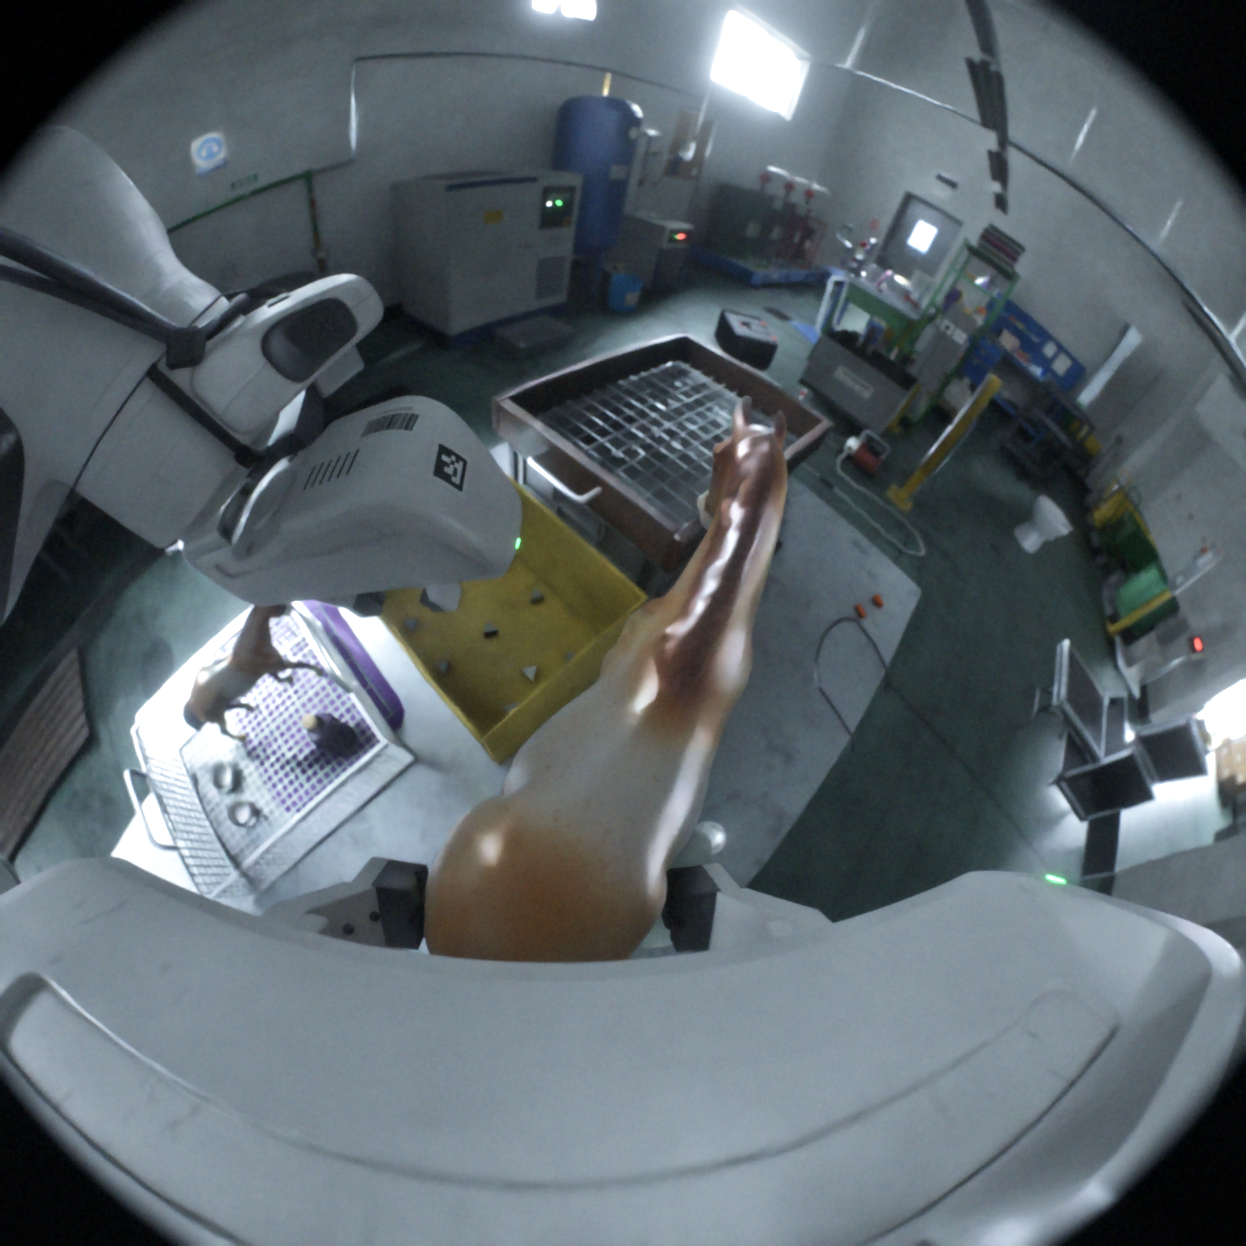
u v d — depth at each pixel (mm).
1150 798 935
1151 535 2565
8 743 626
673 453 758
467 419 1962
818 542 734
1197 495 1746
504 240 1829
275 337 88
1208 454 1514
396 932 76
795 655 615
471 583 581
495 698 515
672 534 447
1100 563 2833
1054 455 2937
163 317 53
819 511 776
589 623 575
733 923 82
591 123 1494
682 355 725
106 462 61
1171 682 1686
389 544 152
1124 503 2591
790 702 578
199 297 66
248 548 140
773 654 610
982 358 3708
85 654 1026
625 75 1497
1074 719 1253
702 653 100
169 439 75
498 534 160
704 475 743
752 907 79
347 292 96
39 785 644
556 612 581
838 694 596
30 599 980
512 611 572
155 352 58
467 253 1754
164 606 1245
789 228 3625
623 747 94
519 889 72
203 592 1318
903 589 724
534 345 2251
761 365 2648
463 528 140
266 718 444
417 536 147
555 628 571
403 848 417
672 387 781
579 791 87
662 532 455
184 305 61
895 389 2031
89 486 62
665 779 93
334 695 476
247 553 139
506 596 581
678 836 92
